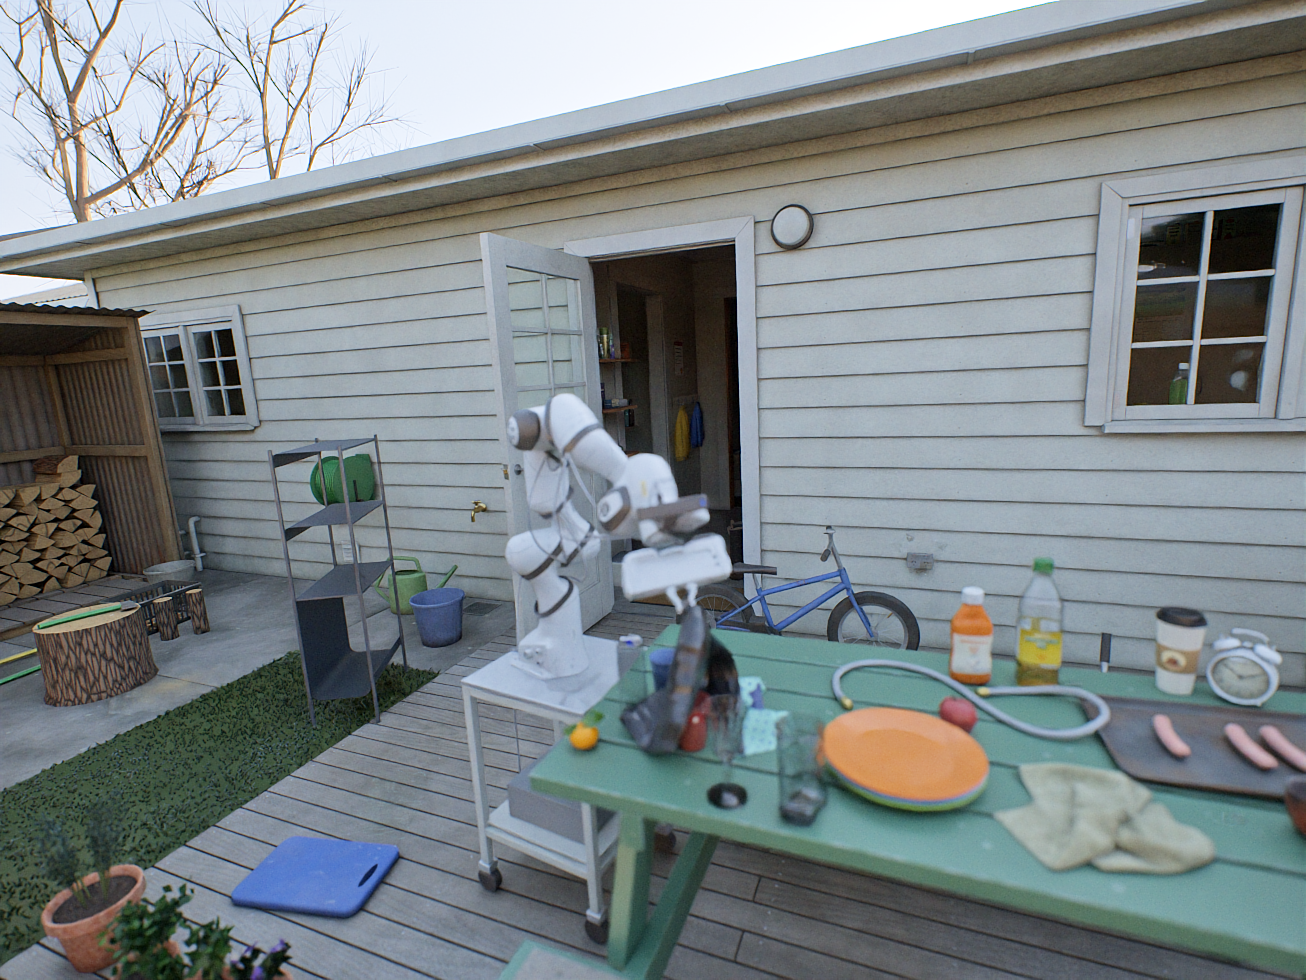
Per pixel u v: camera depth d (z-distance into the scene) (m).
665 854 1.924
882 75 2.403
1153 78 2.460
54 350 4.828
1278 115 2.367
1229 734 1.138
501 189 3.493
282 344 4.485
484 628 3.723
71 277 5.374
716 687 1.336
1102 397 2.709
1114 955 1.532
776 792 1.077
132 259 4.802
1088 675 1.406
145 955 1.467
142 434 4.615
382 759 2.489
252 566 5.063
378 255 4.031
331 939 1.689
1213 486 2.648
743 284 3.187
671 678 1.122
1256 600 2.664
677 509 1.113
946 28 2.257
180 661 3.484
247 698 3.028
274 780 2.385
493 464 4.006
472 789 2.274
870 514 3.189
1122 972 1.490
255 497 4.889
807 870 1.835
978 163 2.745
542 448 1.563
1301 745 1.127
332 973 1.592
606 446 1.419
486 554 4.147
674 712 1.078
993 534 3.001
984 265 2.810
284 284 4.364
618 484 1.293
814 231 3.039
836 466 3.202
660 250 3.373
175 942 1.571
